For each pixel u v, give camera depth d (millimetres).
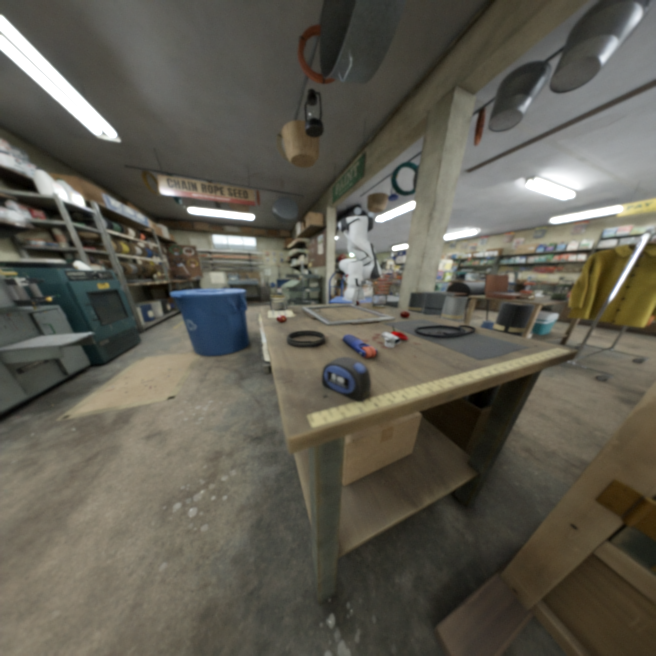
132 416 1141
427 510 697
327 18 814
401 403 263
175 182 2227
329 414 240
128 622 467
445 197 1356
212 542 608
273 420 1121
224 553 585
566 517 379
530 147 2005
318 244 3641
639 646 334
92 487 761
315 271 4086
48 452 907
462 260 6929
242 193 2493
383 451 626
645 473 291
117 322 1952
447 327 644
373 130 1793
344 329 620
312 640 447
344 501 562
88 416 1137
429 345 484
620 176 2556
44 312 1359
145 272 3291
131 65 1254
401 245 8471
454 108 1159
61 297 1506
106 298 2064
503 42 918
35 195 1697
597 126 1718
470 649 418
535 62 1086
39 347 1150
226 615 478
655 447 281
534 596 447
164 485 771
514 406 527
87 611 482
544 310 4986
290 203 2883
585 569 384
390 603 498
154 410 1193
